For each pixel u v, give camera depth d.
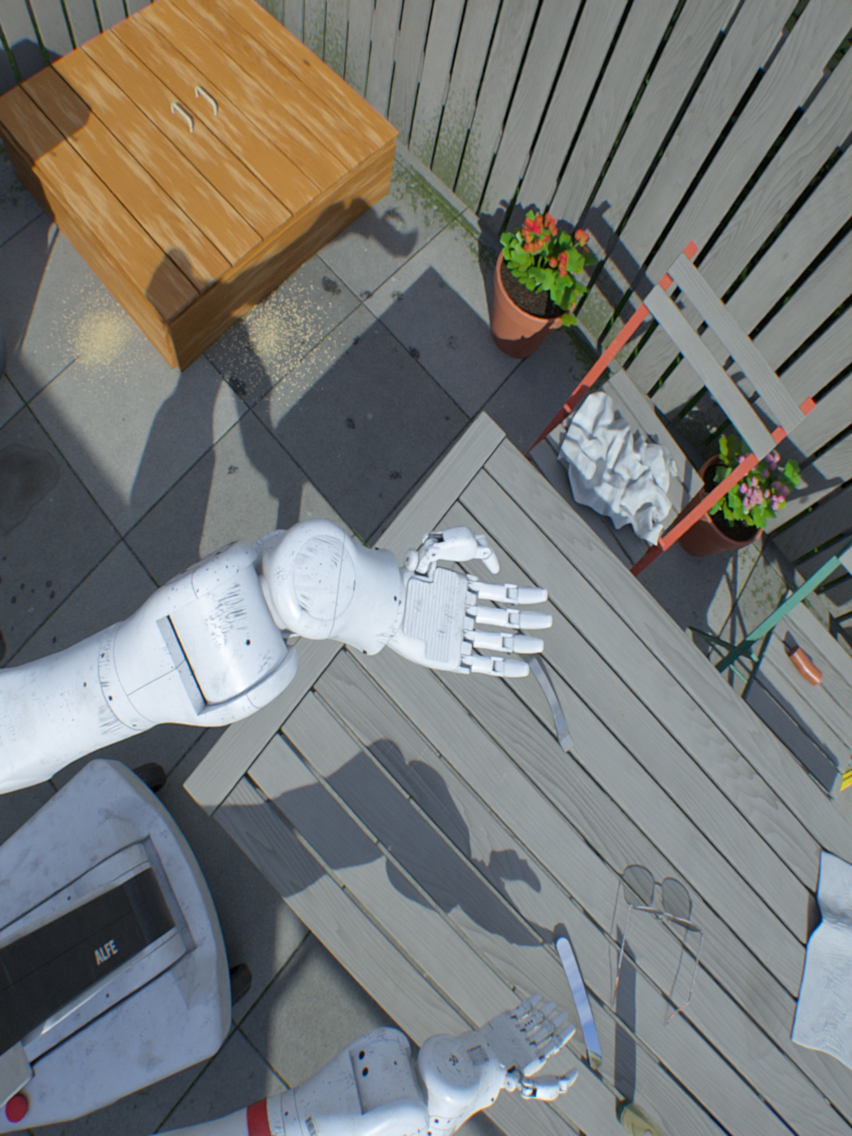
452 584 0.596
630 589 1.133
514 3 1.604
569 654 1.078
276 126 1.938
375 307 2.087
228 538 1.784
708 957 0.974
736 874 1.022
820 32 1.148
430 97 2.023
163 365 1.893
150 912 1.106
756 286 1.597
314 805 0.937
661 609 1.134
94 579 1.681
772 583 2.082
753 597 2.051
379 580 0.518
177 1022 1.114
